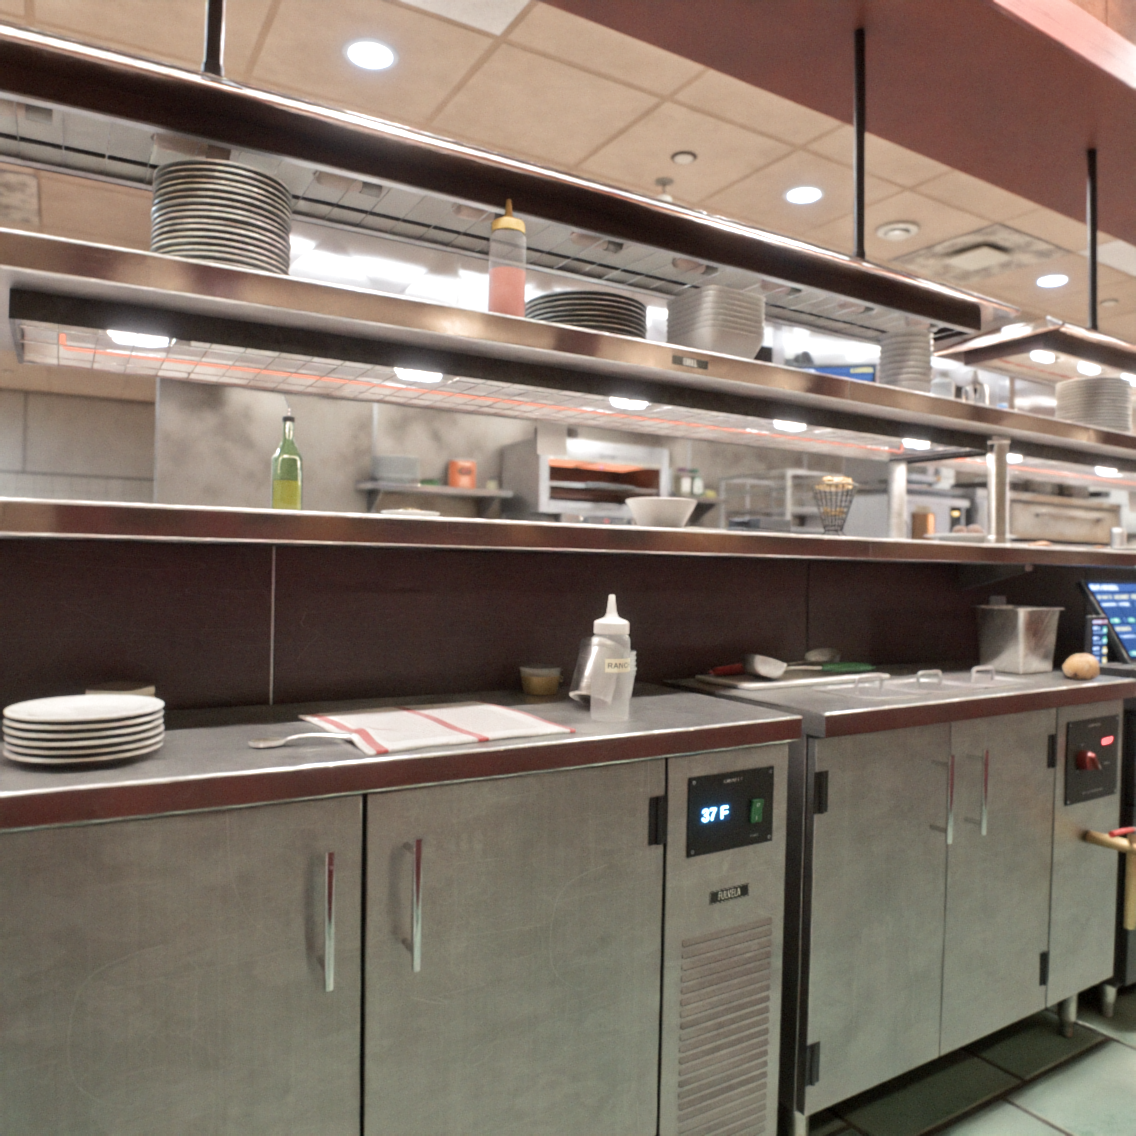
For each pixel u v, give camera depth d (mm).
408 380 1673
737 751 1336
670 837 1271
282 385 1601
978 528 2732
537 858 1157
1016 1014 1734
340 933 1020
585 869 1196
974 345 2491
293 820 992
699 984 1301
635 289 1936
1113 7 2234
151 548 1305
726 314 1679
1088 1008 2087
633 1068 1241
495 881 1125
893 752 1524
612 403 1743
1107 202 2994
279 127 1295
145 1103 910
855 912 1479
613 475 5744
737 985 1339
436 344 1406
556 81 2749
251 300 1195
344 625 1459
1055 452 2375
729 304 1685
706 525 6288
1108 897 1913
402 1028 1061
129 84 1173
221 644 1358
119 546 1282
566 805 1179
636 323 1821
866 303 1995
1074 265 4265
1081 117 2434
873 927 1503
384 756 1031
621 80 2739
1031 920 1755
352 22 2450
